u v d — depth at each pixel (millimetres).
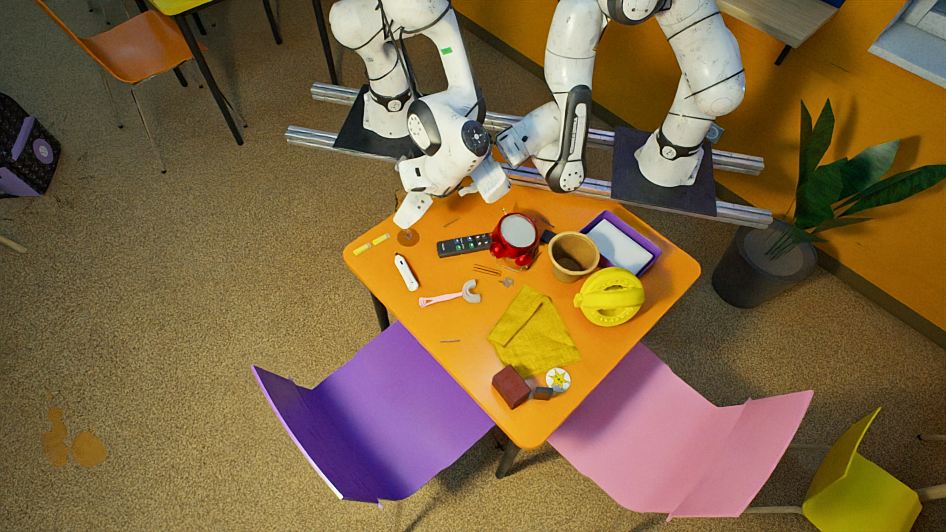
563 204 1416
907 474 1772
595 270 1302
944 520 1696
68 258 2104
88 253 2121
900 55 1592
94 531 1579
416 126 973
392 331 1494
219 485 1664
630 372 1465
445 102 974
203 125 2553
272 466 1702
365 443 1326
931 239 1841
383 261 1291
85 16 2999
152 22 2260
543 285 1272
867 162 1598
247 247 2169
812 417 1868
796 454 1793
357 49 1218
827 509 1413
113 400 1799
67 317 1962
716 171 2352
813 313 2107
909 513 1411
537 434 1073
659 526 1651
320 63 2853
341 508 1642
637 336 1206
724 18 1928
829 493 1437
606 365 1163
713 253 2252
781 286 1873
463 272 1283
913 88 1621
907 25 1686
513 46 2869
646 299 1262
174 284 2059
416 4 867
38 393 1801
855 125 1808
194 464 1696
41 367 1852
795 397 1098
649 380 1456
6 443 1707
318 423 1205
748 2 1633
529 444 1061
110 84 2689
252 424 1773
